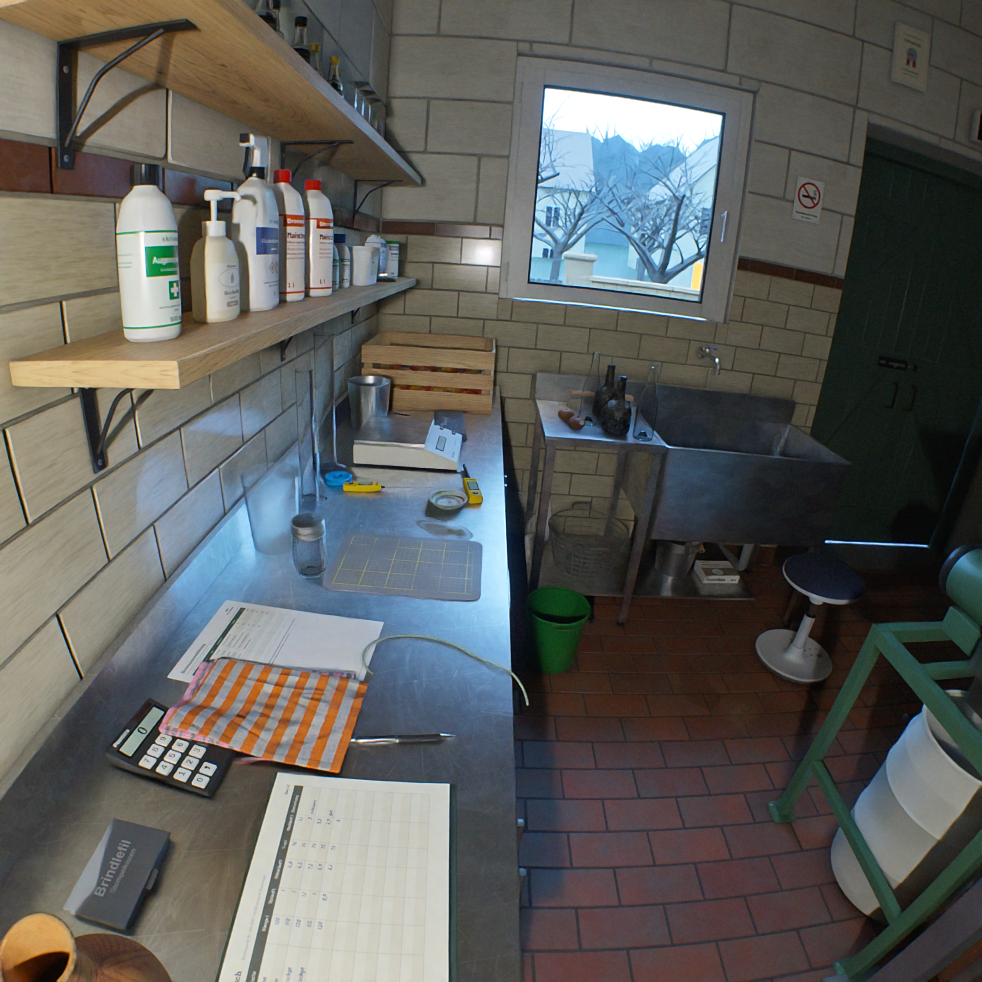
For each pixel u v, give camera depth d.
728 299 2.423
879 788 1.180
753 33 1.889
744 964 1.059
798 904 1.197
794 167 2.125
